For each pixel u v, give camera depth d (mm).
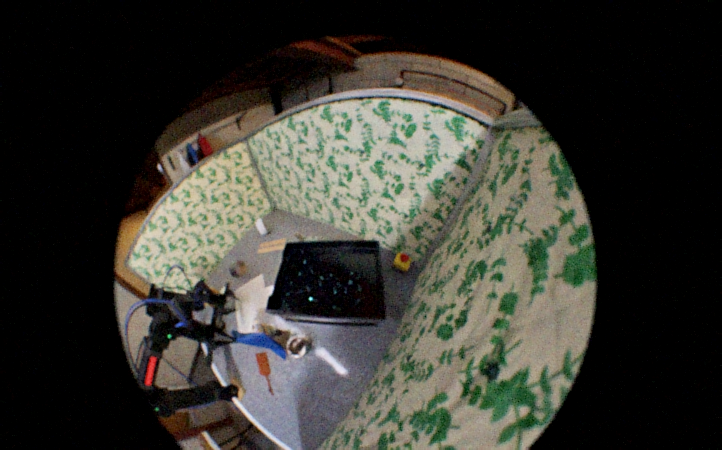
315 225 723
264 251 636
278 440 208
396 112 151
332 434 243
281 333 432
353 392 349
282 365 384
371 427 141
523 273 53
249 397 292
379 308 352
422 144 203
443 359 125
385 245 621
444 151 187
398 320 472
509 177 66
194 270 435
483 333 83
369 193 431
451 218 320
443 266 290
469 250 178
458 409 54
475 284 132
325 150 337
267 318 467
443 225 366
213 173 299
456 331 131
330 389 353
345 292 366
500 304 75
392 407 147
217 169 306
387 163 302
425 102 94
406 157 258
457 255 226
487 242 126
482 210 152
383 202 435
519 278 58
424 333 224
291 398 323
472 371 70
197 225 366
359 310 350
